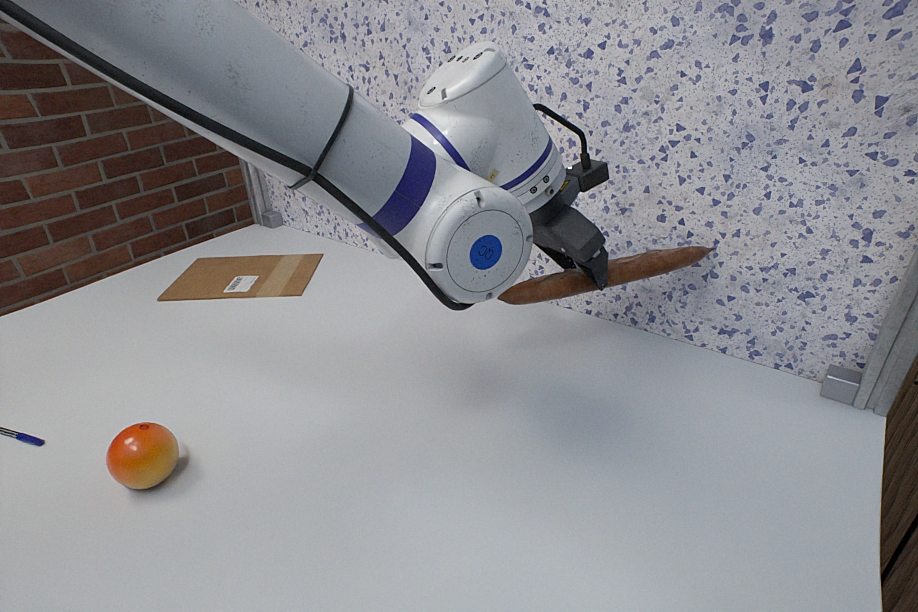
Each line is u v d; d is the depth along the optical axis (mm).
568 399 766
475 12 861
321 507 618
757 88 671
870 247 668
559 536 571
